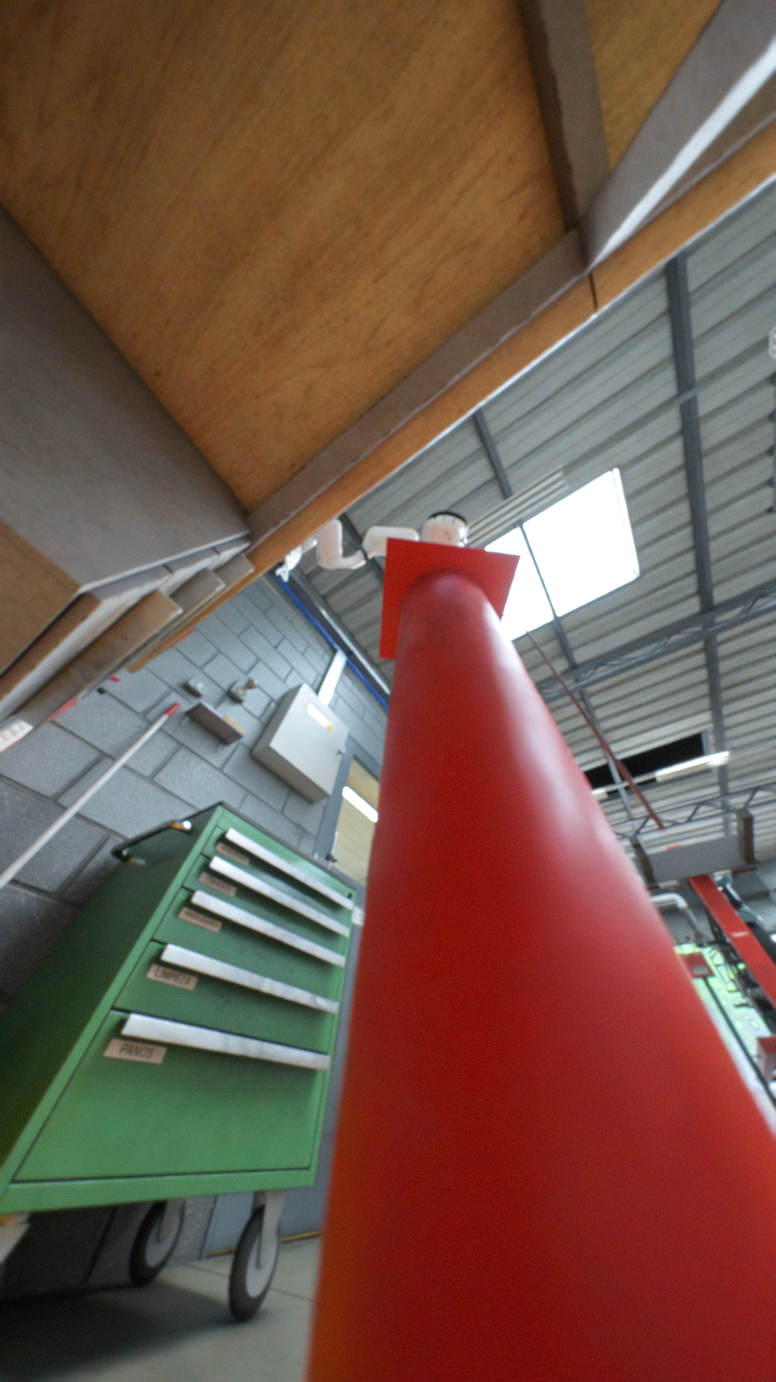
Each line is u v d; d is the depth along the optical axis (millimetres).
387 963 118
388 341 429
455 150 345
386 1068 96
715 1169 71
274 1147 688
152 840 989
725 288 1997
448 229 375
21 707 475
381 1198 79
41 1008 656
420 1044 94
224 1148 623
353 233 378
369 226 375
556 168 343
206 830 849
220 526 464
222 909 770
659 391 2278
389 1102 90
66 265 398
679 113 224
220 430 489
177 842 879
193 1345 517
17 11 307
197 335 431
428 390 428
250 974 762
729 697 3818
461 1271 65
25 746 972
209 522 446
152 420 436
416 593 458
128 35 313
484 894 117
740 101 215
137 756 1218
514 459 2528
